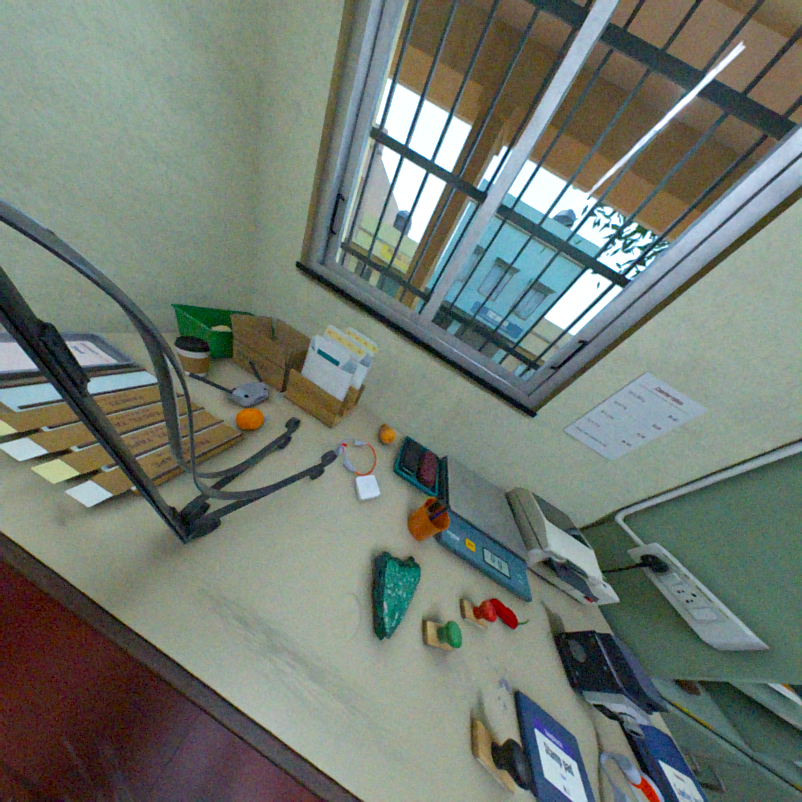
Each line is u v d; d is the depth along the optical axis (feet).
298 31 1.405
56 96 1.005
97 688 1.589
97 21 0.991
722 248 1.287
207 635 0.719
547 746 0.903
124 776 1.413
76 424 0.949
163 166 1.400
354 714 0.742
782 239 1.154
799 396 1.398
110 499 0.862
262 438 1.487
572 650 1.258
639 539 1.916
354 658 0.851
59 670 1.572
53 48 0.945
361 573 1.115
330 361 1.694
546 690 1.115
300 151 1.703
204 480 1.091
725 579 1.460
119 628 0.649
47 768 1.329
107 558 0.741
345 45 1.418
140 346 1.595
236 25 1.335
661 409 1.669
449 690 0.920
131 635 0.650
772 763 1.536
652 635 1.591
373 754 0.697
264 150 1.784
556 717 1.041
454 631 0.954
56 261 1.254
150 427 1.102
